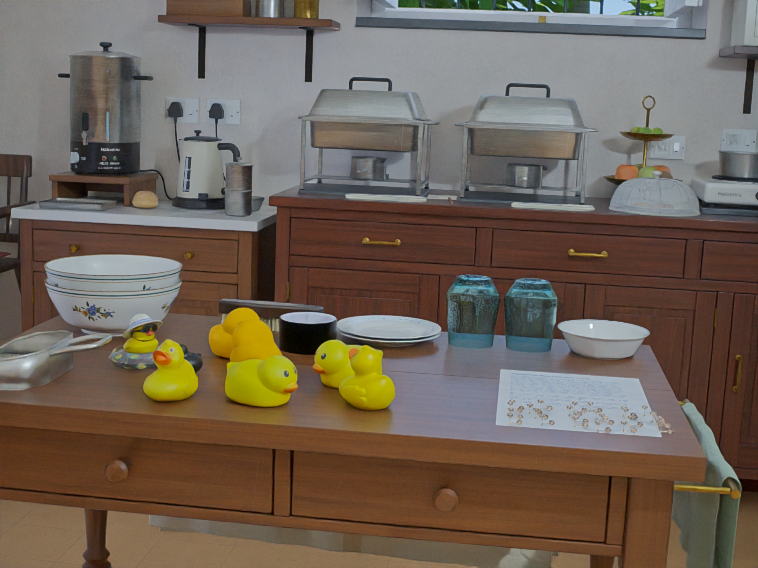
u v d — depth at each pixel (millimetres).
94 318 1759
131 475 1438
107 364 1619
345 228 3085
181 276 3216
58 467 1451
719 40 3354
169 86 3612
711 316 2986
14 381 1461
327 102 3173
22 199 3611
